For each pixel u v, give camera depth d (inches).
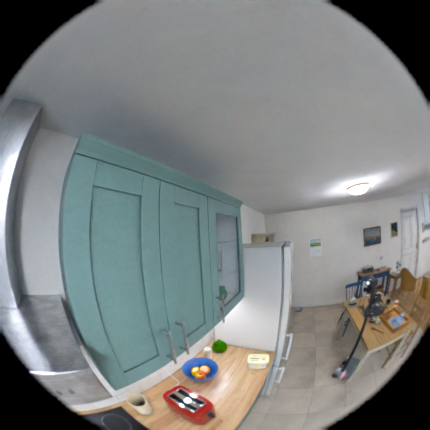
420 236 40.70
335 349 42.04
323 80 10.14
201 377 23.27
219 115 19.77
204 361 30.10
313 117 17.86
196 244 25.39
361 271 85.75
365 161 27.81
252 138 25.89
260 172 42.40
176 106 17.17
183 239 22.75
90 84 8.99
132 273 14.46
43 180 12.53
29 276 8.40
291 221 128.64
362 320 32.40
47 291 10.68
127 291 13.36
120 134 20.71
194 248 24.78
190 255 23.65
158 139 24.45
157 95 14.56
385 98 6.25
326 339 55.30
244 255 43.66
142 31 4.99
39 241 11.51
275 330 35.07
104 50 5.40
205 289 25.27
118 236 13.78
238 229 42.08
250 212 101.07
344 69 6.76
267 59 9.52
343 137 20.85
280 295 36.59
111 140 21.60
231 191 61.23
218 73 12.14
